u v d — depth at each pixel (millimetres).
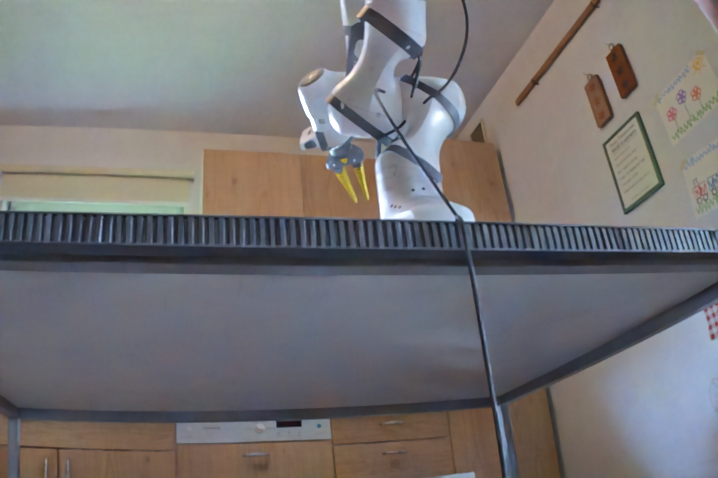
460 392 1968
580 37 2596
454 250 820
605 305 1241
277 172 3105
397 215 972
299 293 988
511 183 3177
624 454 2226
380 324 1184
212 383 1525
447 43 3024
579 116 2616
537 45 2938
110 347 1178
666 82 2087
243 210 2963
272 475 2254
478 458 2494
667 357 2053
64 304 945
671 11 2037
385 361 1463
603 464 2343
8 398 1594
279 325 1131
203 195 2940
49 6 2468
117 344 1163
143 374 1395
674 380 2008
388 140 1151
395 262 838
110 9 2557
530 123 3006
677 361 2002
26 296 901
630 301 1239
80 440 2109
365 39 1111
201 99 3230
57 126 3263
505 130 3245
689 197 1984
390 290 1016
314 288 974
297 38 2895
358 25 1265
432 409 2056
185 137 3456
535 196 2955
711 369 1842
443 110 1110
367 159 3285
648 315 1368
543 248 858
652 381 2118
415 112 1101
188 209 3272
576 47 2627
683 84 2001
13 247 686
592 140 2527
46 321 1013
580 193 2607
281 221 778
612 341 1542
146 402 1701
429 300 1082
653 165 2141
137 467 2128
